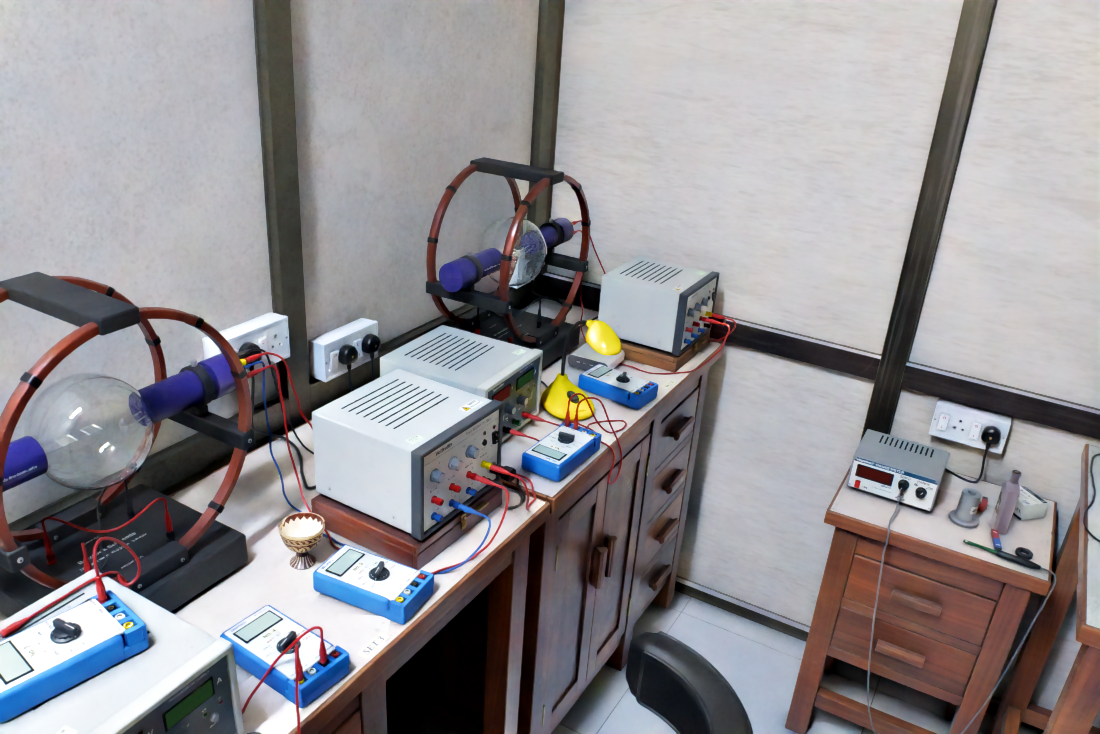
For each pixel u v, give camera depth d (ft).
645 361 7.363
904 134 6.700
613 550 6.729
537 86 7.822
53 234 4.292
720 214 7.672
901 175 6.813
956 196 6.662
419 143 6.625
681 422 7.641
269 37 5.025
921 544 6.301
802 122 7.056
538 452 5.675
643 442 6.928
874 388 7.415
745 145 7.354
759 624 8.821
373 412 4.810
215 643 3.382
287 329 5.708
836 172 7.055
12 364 4.281
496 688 5.852
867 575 6.702
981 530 6.468
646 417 6.546
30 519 4.550
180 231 4.953
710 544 8.907
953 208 6.702
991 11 6.059
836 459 7.899
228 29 4.865
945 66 6.398
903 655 6.681
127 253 4.690
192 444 5.354
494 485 4.822
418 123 6.551
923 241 6.817
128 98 4.449
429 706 6.989
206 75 4.822
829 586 6.895
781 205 7.373
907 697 8.008
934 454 6.847
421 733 7.298
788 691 7.998
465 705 6.902
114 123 4.419
